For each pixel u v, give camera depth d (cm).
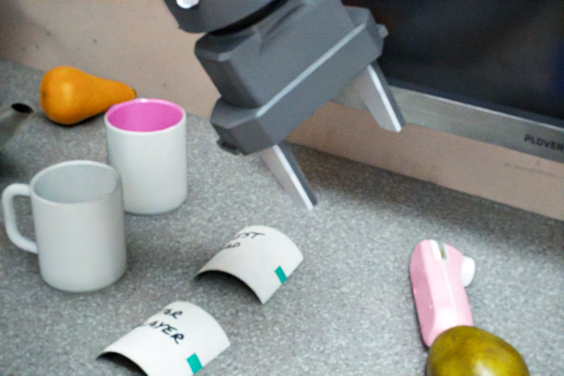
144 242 99.3
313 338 87.1
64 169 93.4
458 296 85.8
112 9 123.9
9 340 85.8
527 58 81.9
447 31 84.5
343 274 95.4
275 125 60.0
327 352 85.5
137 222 102.4
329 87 61.3
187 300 91.3
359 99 91.8
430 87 87.7
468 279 92.5
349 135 114.2
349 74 61.9
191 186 108.9
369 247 99.5
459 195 108.6
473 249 99.6
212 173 111.4
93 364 83.4
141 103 105.3
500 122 85.6
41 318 88.5
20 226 101.2
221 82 60.7
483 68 84.3
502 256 98.7
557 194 104.2
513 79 83.4
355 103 92.2
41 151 114.8
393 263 97.2
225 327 88.1
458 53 84.9
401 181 110.9
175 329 83.8
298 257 96.9
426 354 85.6
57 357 84.1
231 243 96.2
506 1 80.7
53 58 132.9
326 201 106.9
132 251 97.9
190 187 108.7
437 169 110.2
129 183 101.7
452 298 85.2
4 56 137.5
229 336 87.0
